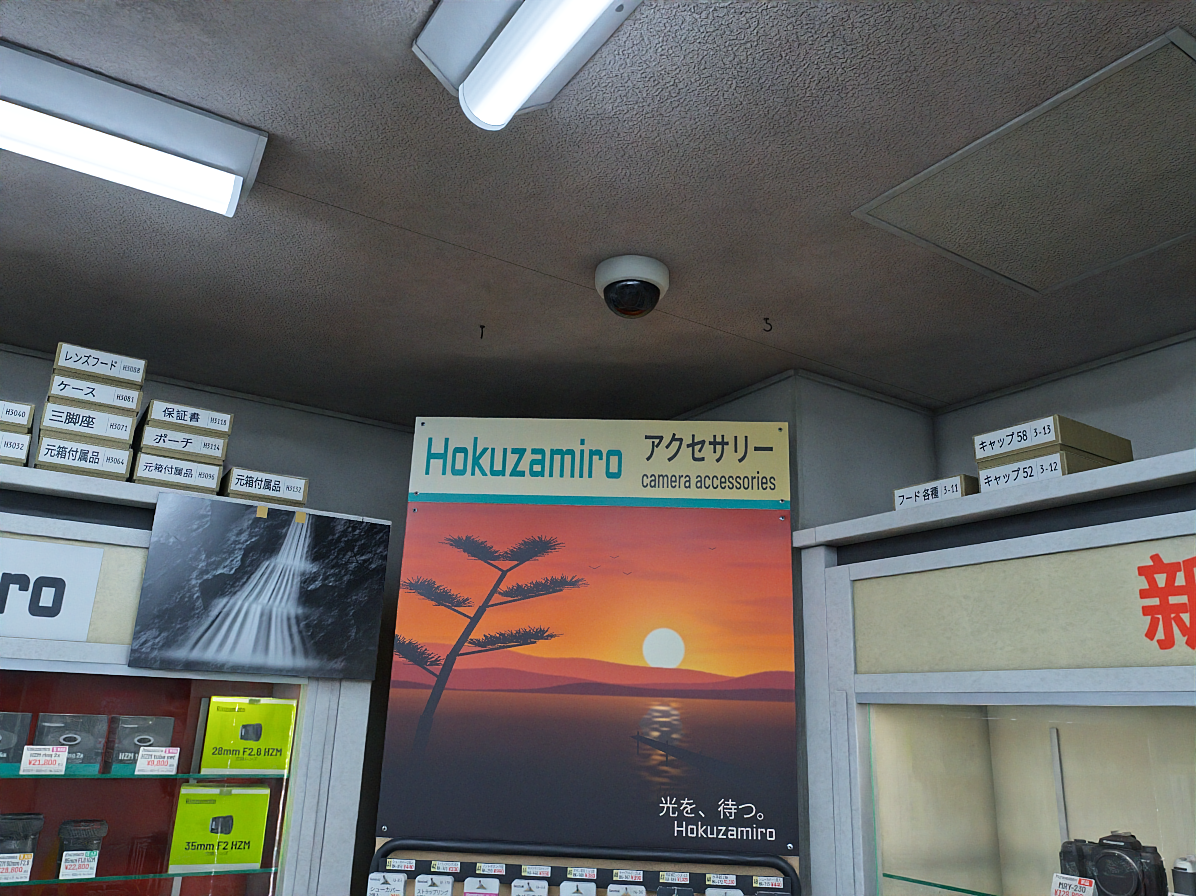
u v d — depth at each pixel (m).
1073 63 1.004
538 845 1.598
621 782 1.645
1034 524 1.393
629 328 1.725
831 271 1.481
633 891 1.482
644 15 0.958
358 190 1.300
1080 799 1.640
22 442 1.504
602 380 1.996
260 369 2.005
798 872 1.592
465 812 1.645
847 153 1.175
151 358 1.964
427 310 1.680
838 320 1.659
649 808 1.630
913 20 0.951
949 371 1.875
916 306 1.593
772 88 1.060
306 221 1.388
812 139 1.150
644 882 1.565
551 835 1.626
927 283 1.510
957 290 1.530
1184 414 1.642
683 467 1.808
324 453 2.243
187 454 1.636
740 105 1.092
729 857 1.573
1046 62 1.004
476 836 1.633
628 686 1.693
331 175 1.266
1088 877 1.356
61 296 1.677
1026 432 1.445
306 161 1.235
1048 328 1.660
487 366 1.940
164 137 1.140
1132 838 1.341
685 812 1.624
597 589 1.749
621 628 1.725
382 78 1.068
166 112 1.122
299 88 1.090
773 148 1.171
